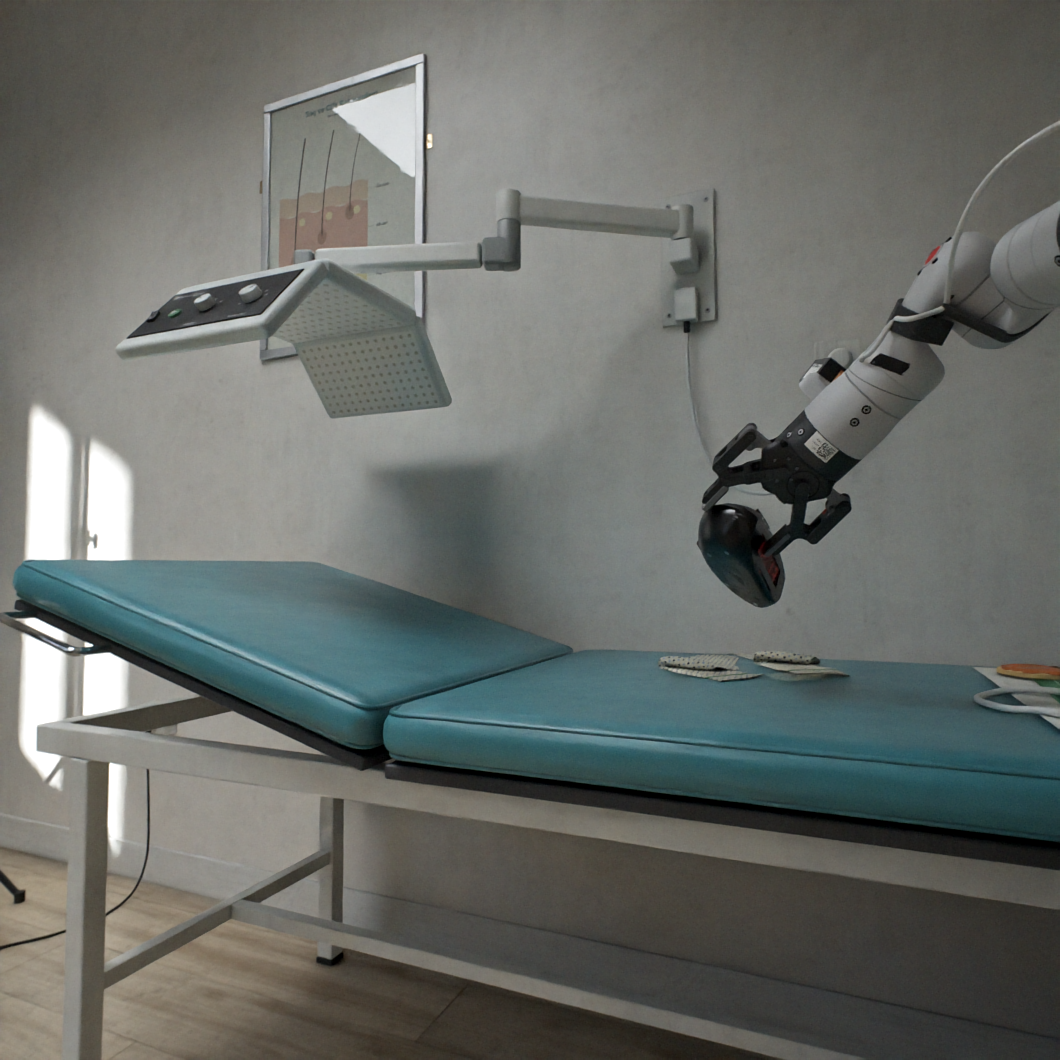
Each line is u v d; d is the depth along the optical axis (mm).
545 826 757
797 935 1270
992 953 1156
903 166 1257
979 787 568
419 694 892
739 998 1298
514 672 1057
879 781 595
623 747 683
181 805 1861
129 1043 1250
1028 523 1162
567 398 1487
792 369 1315
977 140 1214
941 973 1182
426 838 1572
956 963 1174
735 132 1375
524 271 1539
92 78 2128
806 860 656
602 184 1478
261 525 1796
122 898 1797
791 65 1340
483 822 1520
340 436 1712
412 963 1118
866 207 1278
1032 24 1190
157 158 2003
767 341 1335
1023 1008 1136
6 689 2160
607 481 1445
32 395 2173
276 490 1782
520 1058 1210
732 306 1363
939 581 1208
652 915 1372
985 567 1183
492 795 782
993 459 1185
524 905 1475
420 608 1367
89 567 1090
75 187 2137
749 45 1372
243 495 1824
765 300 1340
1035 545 1157
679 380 1397
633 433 1428
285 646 930
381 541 1653
